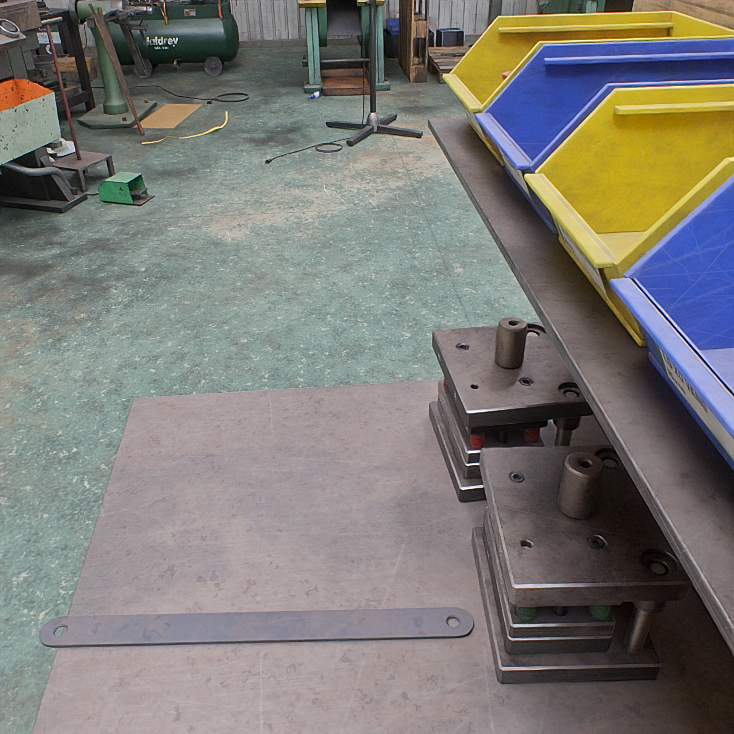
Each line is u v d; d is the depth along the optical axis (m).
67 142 4.335
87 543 1.724
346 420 0.733
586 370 0.272
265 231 3.273
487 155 0.489
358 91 5.361
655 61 0.430
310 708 0.476
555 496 0.494
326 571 0.572
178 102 5.283
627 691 0.483
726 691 0.482
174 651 0.514
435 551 0.587
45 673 1.438
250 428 0.724
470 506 0.629
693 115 0.337
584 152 0.342
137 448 0.701
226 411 0.749
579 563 0.445
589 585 0.432
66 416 2.142
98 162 3.773
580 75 0.431
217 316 2.629
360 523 0.614
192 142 4.442
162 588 0.560
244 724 0.468
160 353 2.425
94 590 0.560
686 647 0.510
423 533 0.604
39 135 3.133
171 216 3.441
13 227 3.358
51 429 2.091
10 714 1.368
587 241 0.279
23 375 2.327
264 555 0.586
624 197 0.357
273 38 7.074
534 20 0.516
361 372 2.312
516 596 0.437
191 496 0.645
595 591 0.435
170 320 2.610
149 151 4.303
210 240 3.199
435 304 2.679
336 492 0.646
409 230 3.258
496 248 3.083
